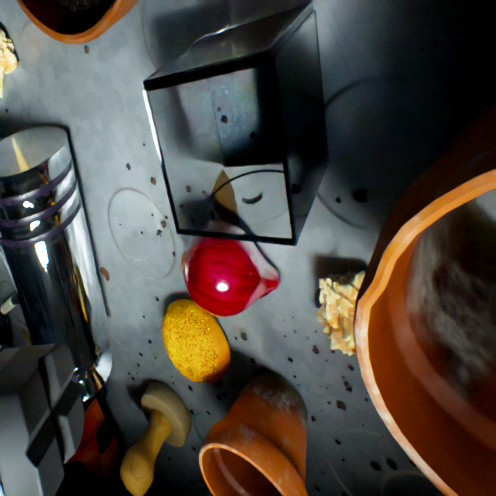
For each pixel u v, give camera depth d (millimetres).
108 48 313
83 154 390
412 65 193
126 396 553
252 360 351
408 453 143
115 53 310
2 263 651
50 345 74
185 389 445
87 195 414
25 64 391
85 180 405
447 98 190
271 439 290
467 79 183
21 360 72
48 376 71
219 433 301
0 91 431
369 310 130
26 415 62
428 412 149
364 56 203
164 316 378
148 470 421
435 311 163
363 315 132
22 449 63
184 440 456
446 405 152
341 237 251
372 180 225
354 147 224
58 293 379
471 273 179
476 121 149
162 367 458
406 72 195
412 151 207
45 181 338
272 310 314
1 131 476
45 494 64
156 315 422
